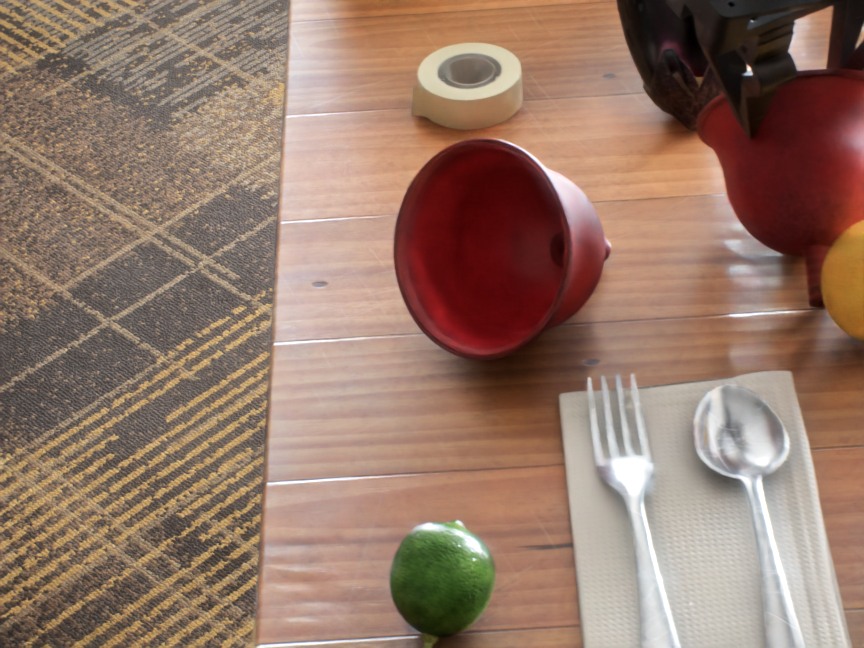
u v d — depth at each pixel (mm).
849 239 962
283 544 911
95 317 2207
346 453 952
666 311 1014
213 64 2558
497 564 896
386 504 926
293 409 976
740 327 1002
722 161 1026
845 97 993
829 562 884
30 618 1892
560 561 895
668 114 1138
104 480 2021
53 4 2684
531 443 950
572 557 896
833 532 899
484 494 928
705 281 1030
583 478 927
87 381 2131
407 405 974
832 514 907
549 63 1181
